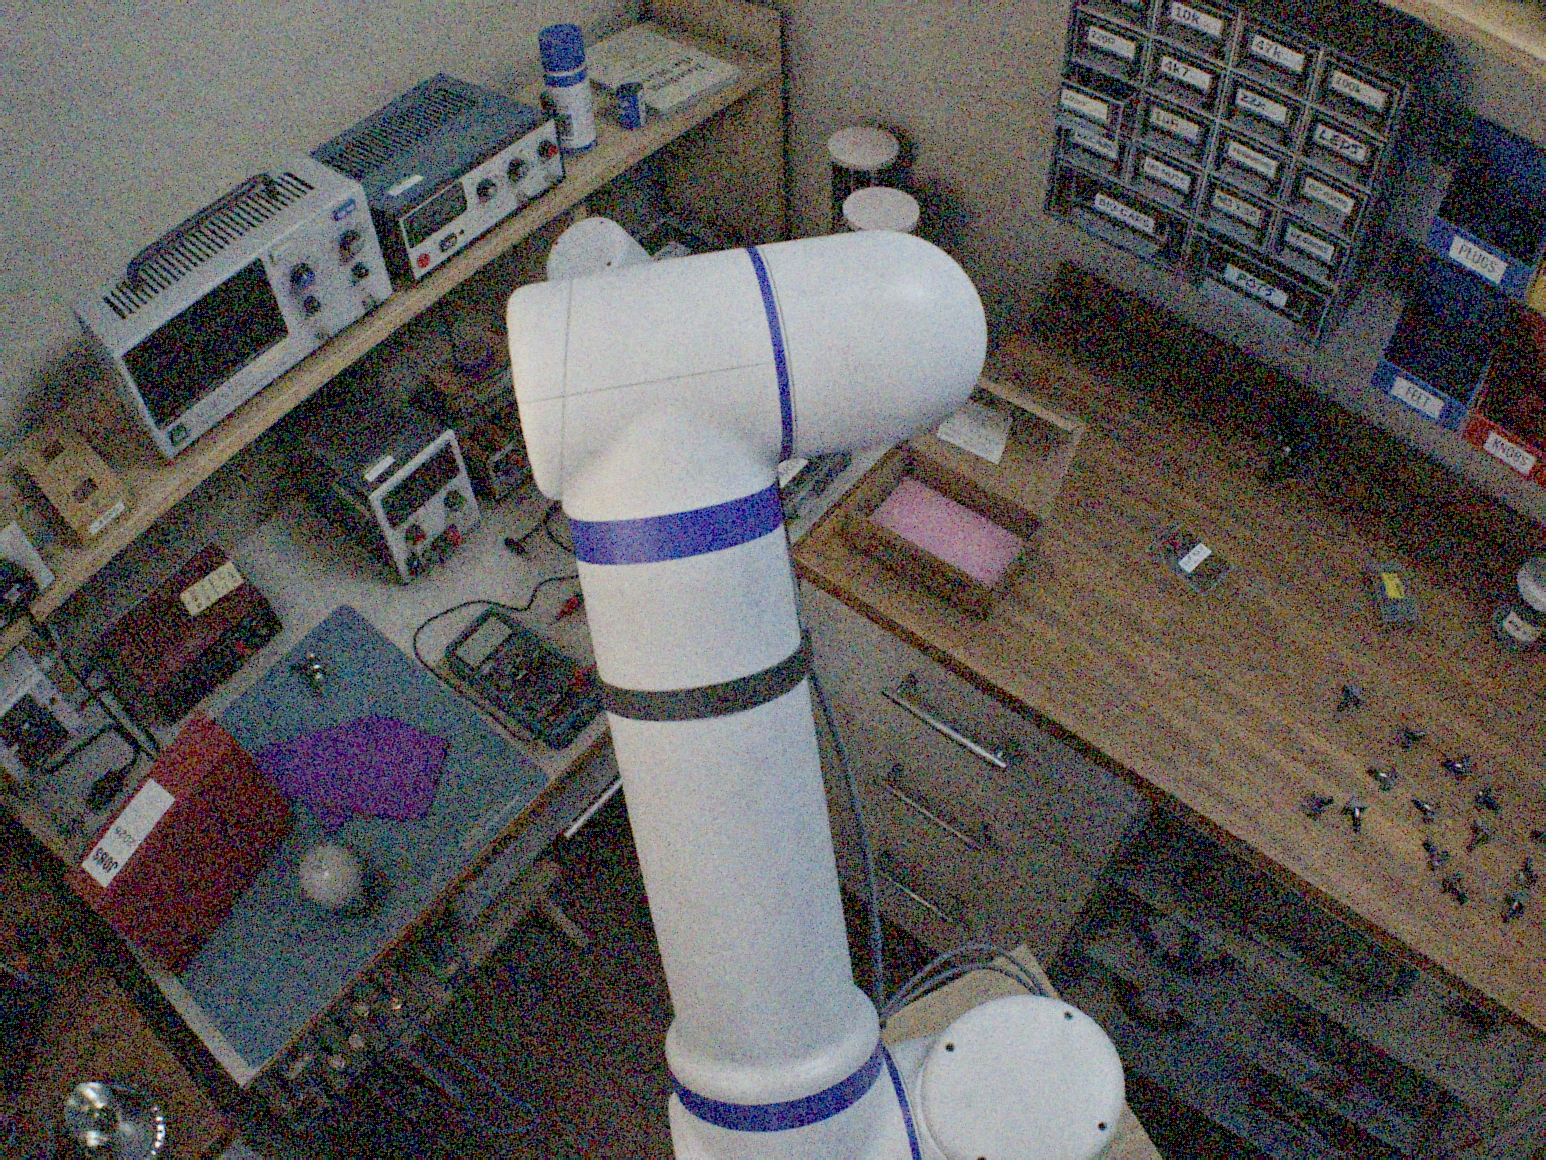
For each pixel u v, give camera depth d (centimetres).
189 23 108.8
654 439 68.2
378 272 120.0
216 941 117.4
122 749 132.2
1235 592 123.7
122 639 133.6
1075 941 155.8
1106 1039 84.5
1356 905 101.3
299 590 146.5
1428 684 115.5
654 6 160.1
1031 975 97.4
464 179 122.8
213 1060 138.6
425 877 122.8
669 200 188.9
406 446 137.8
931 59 142.0
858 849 173.5
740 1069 78.0
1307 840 105.8
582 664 139.3
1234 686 116.6
